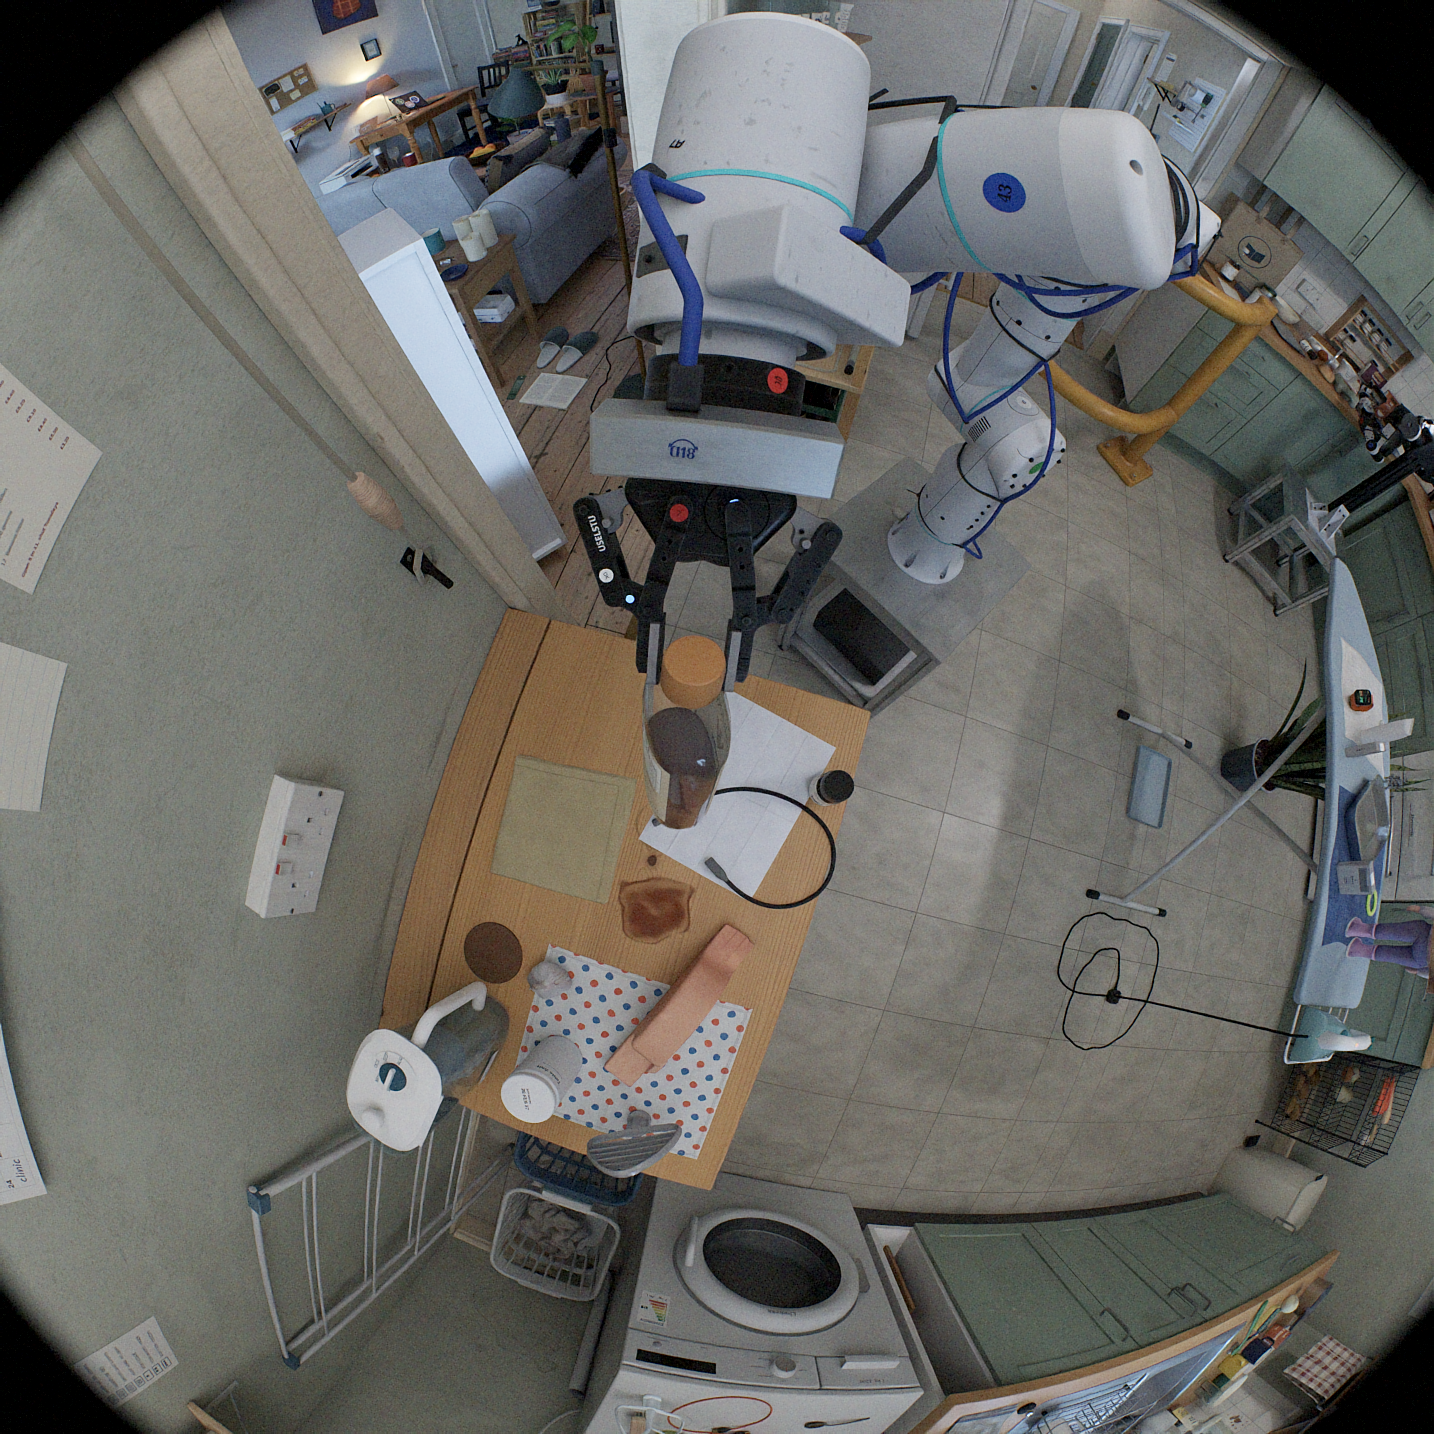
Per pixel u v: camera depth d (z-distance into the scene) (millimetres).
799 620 1367
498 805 756
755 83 101
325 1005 554
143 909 266
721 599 1604
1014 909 1453
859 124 123
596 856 744
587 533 249
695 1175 665
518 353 1803
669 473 179
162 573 238
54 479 118
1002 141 104
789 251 133
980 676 1569
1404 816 936
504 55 1718
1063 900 1455
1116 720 1549
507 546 714
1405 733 507
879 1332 672
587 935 727
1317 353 899
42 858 163
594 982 715
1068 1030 1384
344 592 452
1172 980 1399
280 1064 457
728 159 126
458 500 560
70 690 180
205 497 252
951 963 1429
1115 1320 570
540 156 1266
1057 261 146
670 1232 966
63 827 184
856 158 137
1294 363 874
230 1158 337
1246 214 597
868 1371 545
